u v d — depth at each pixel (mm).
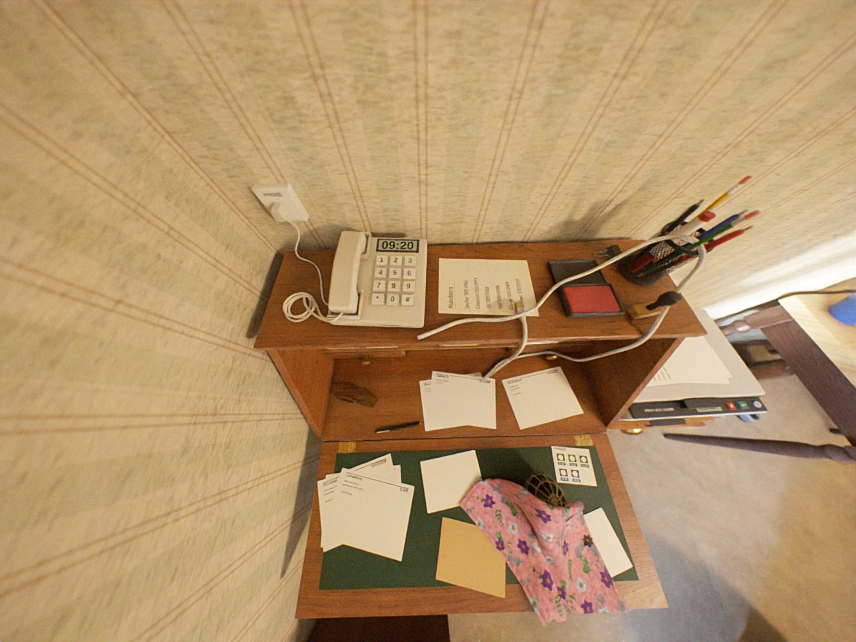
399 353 635
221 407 365
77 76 220
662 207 429
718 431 1224
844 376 689
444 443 572
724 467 1149
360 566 470
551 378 641
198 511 323
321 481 537
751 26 225
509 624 916
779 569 977
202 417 333
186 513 307
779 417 1251
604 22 220
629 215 445
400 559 472
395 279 396
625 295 420
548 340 389
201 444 331
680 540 1025
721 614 920
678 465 1156
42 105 199
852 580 959
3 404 177
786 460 1159
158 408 279
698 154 340
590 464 545
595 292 407
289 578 526
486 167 349
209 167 338
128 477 249
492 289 430
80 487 215
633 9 214
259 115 281
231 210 395
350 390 635
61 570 202
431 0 206
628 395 514
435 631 588
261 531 443
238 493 392
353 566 470
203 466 333
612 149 330
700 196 409
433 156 332
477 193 391
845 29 229
